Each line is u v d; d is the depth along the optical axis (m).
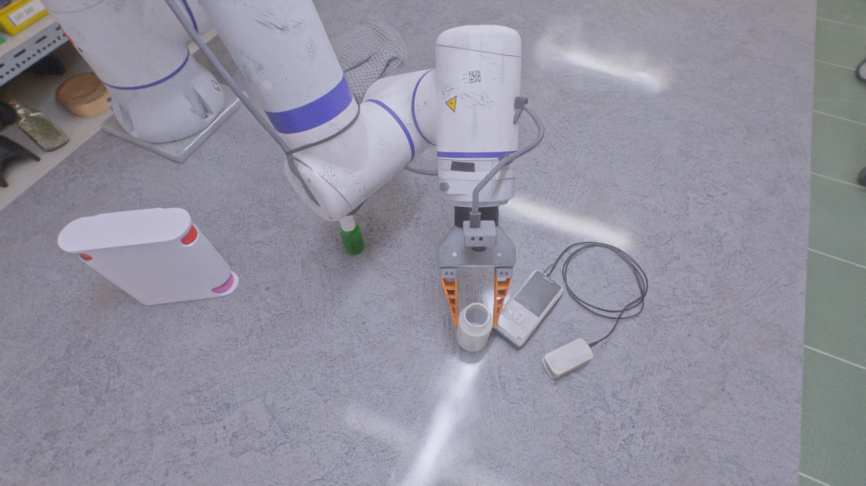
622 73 0.975
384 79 0.627
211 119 0.863
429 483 0.555
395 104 0.554
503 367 0.632
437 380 0.623
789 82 0.960
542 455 0.572
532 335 0.657
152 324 0.667
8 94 1.689
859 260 1.555
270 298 0.689
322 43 0.445
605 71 0.979
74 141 1.558
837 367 1.356
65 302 0.686
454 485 0.554
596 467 0.565
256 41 0.408
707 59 1.001
